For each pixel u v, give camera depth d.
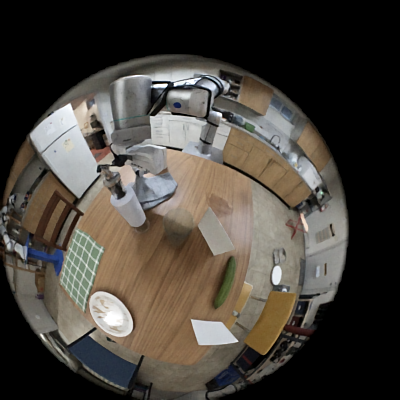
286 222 1.258
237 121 0.928
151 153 0.209
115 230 0.346
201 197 0.408
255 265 0.986
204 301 0.266
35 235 0.181
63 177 0.727
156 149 0.218
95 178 1.379
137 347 0.177
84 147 0.793
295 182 0.826
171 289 0.282
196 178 0.451
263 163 1.099
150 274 0.297
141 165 0.260
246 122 0.790
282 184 1.119
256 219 1.231
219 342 0.120
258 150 0.958
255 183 1.559
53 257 0.771
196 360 0.150
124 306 0.235
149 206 0.370
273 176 1.153
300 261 0.926
